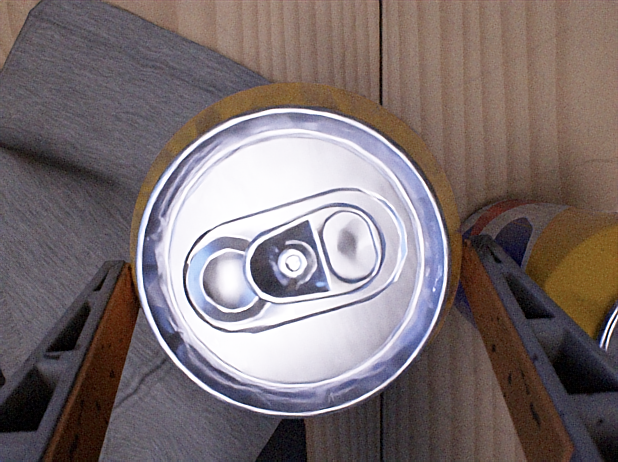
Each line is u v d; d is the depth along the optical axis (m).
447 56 0.243
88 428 0.079
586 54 0.242
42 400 0.083
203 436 0.216
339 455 0.267
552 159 0.248
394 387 0.262
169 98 0.241
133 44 0.238
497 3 0.239
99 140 0.243
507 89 0.244
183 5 0.241
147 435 0.236
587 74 0.243
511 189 0.250
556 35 0.241
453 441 0.265
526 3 0.239
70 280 0.209
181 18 0.241
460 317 0.257
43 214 0.209
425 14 0.240
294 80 0.244
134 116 0.242
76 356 0.081
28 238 0.207
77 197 0.216
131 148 0.242
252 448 0.228
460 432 0.265
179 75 0.240
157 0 0.240
